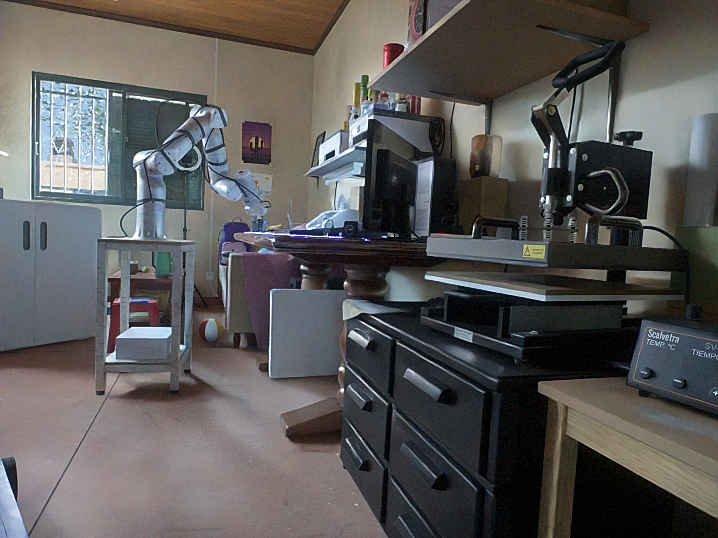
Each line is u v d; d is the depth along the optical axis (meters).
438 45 1.370
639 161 1.097
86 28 4.306
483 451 0.787
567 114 1.477
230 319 3.038
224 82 4.717
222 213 4.812
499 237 1.595
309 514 1.304
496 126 1.835
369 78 3.280
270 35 4.645
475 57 1.443
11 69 4.151
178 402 2.090
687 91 1.111
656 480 0.571
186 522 1.240
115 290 3.137
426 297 2.361
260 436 1.786
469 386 0.823
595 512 0.852
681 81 1.126
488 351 0.938
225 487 1.418
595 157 1.037
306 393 2.297
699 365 0.621
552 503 0.728
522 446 0.788
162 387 2.274
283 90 4.905
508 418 0.758
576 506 0.836
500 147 1.806
